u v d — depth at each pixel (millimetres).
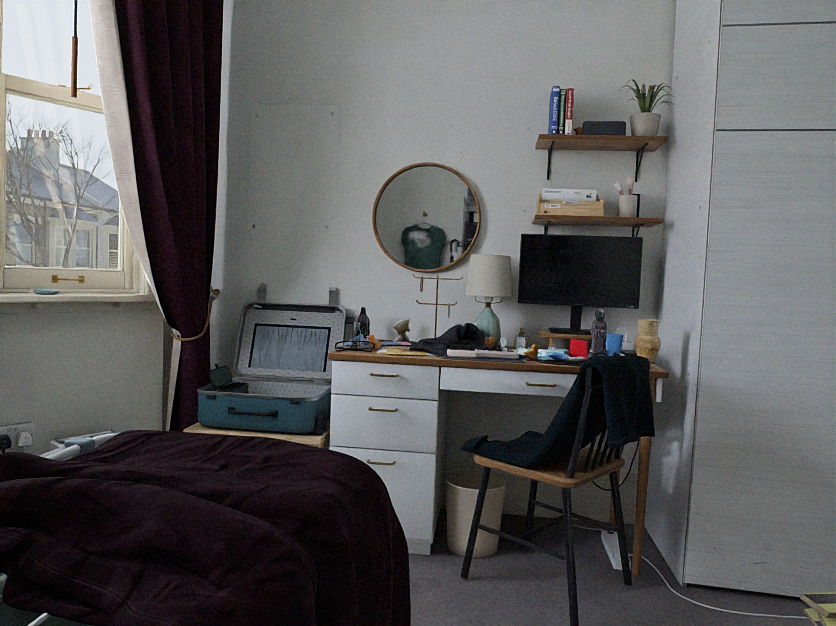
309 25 2778
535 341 2735
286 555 510
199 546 511
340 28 2762
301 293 2851
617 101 2636
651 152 2631
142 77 2093
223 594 469
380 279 2803
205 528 527
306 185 2820
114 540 548
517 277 2729
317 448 894
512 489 2761
